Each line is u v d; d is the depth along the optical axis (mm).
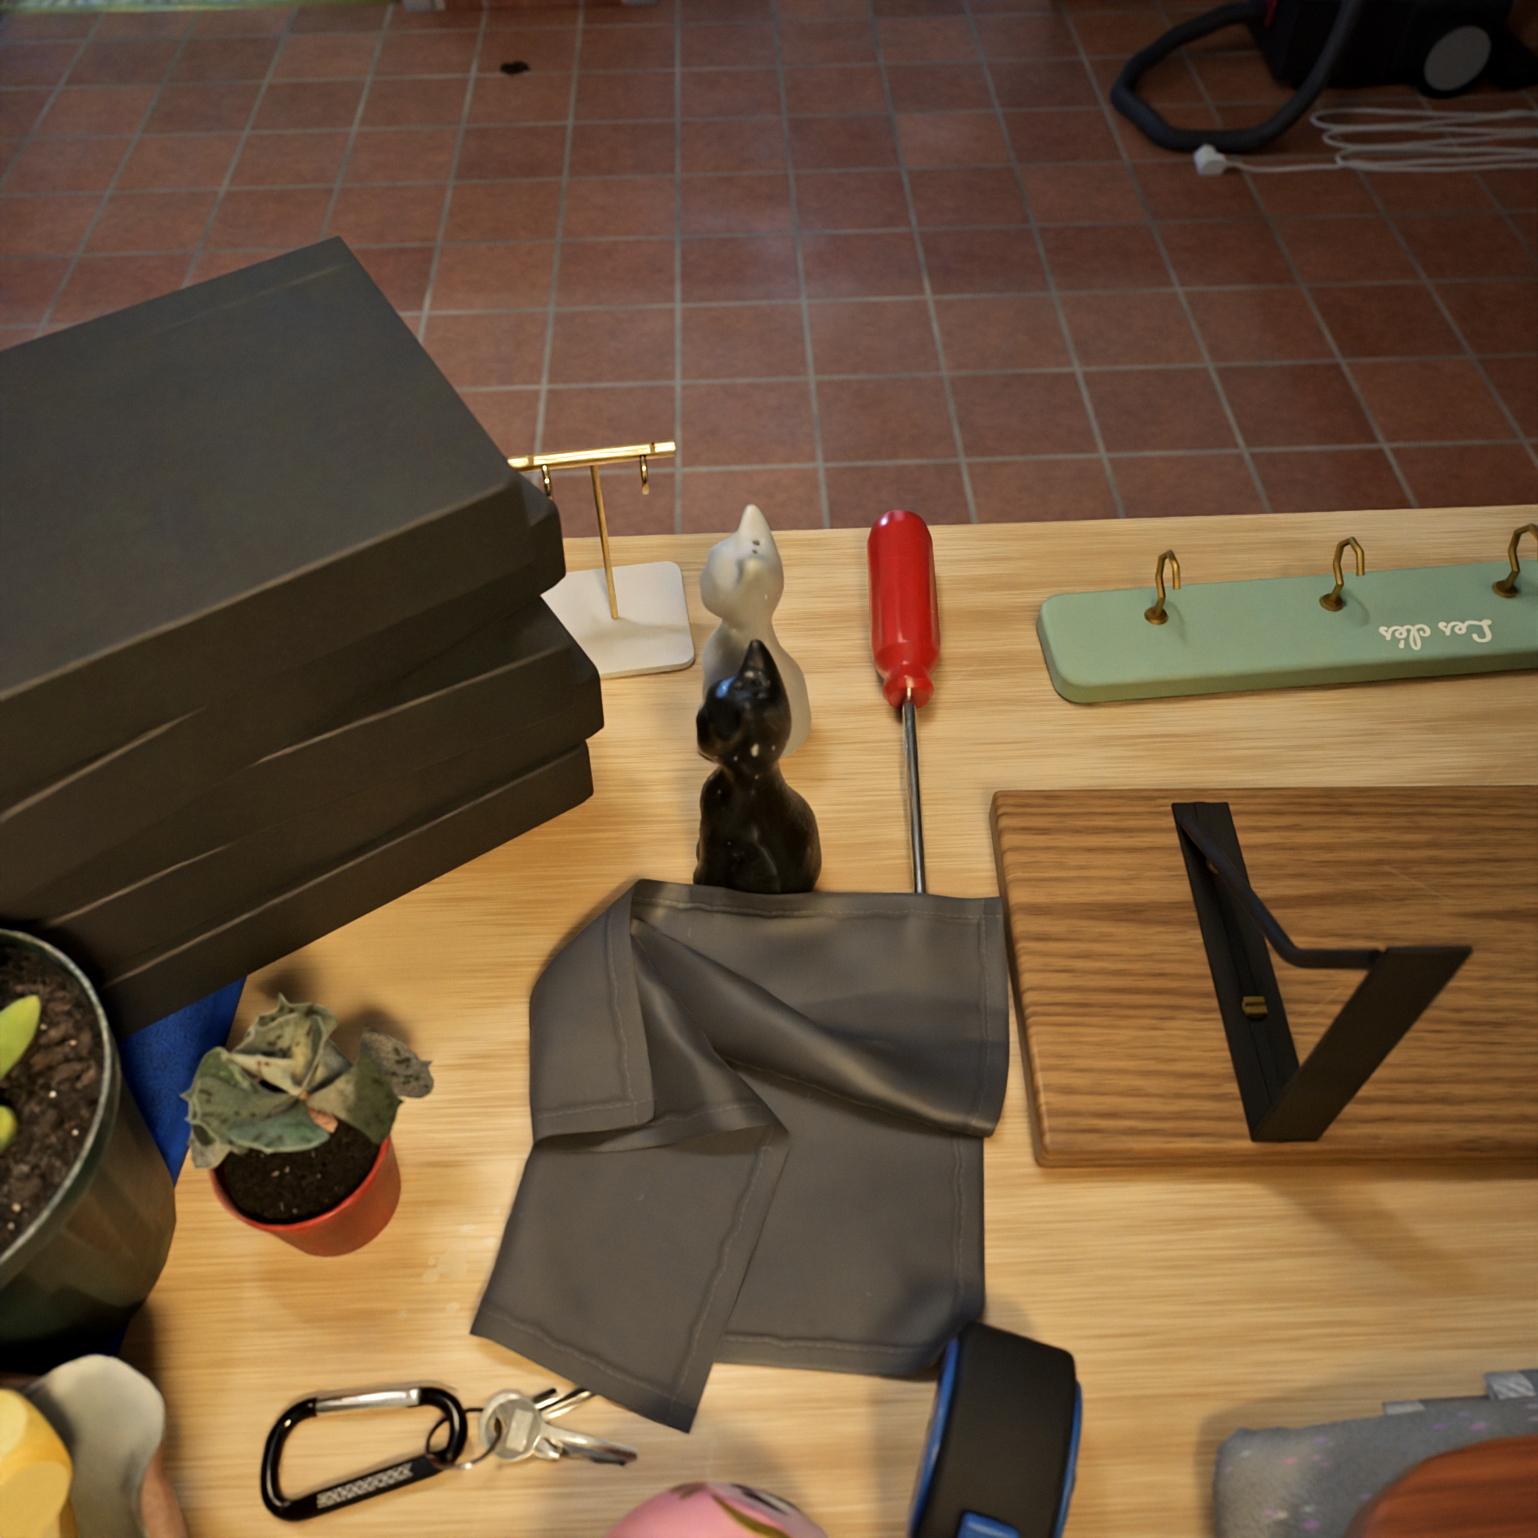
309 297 436
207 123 2472
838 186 2314
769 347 2027
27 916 420
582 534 1774
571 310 2092
